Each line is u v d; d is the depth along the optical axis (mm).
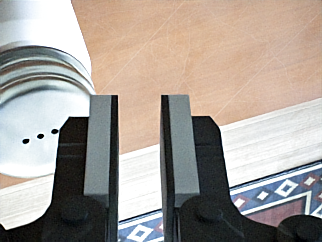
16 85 209
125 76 359
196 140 174
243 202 1888
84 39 338
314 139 1834
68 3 253
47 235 143
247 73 385
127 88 364
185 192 154
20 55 218
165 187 162
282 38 378
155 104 377
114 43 345
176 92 377
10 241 148
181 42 358
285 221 147
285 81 398
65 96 214
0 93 209
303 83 404
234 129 1715
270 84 396
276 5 363
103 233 143
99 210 148
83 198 151
